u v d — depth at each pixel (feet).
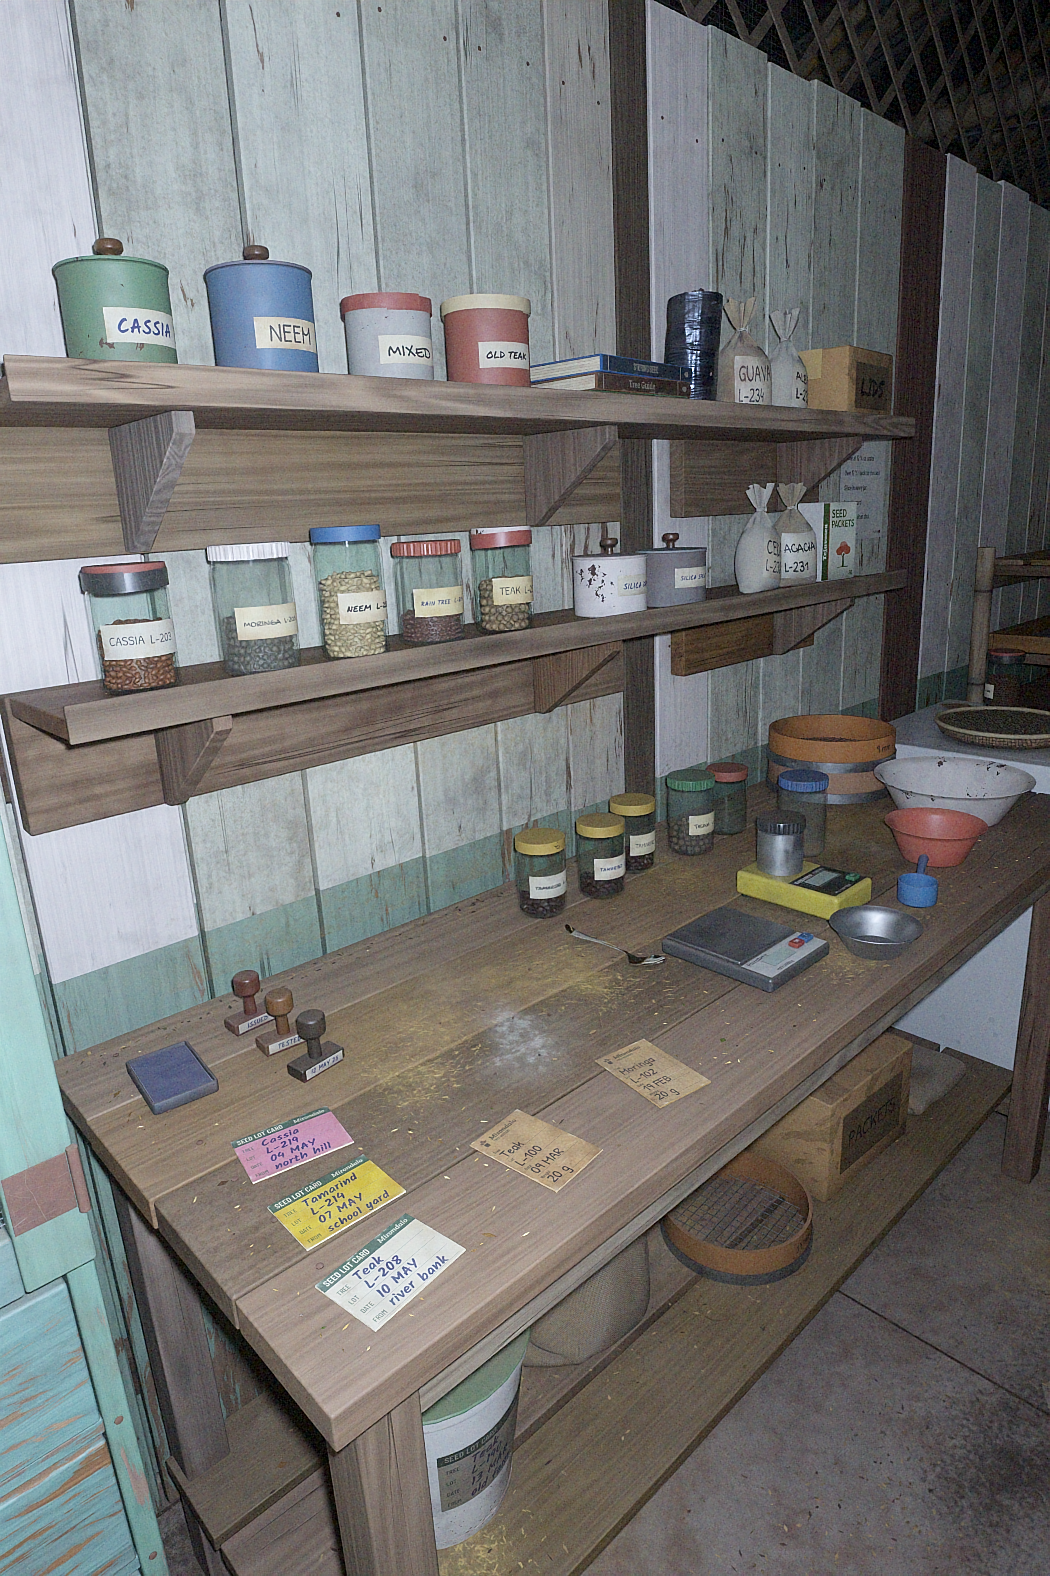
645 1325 4.606
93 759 3.399
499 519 4.525
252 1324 2.283
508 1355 3.517
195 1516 3.799
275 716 3.879
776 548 5.438
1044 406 9.292
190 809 3.809
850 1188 5.409
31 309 3.105
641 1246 4.367
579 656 4.577
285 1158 2.867
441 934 4.388
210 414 3.019
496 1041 3.475
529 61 4.315
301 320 3.169
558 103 4.474
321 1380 2.114
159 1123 3.076
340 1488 2.449
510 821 5.082
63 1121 1.989
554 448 4.395
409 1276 2.394
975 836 4.743
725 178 5.402
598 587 4.517
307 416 3.235
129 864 3.672
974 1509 4.240
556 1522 3.660
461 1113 3.064
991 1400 4.773
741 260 5.628
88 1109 3.166
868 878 4.438
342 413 3.202
